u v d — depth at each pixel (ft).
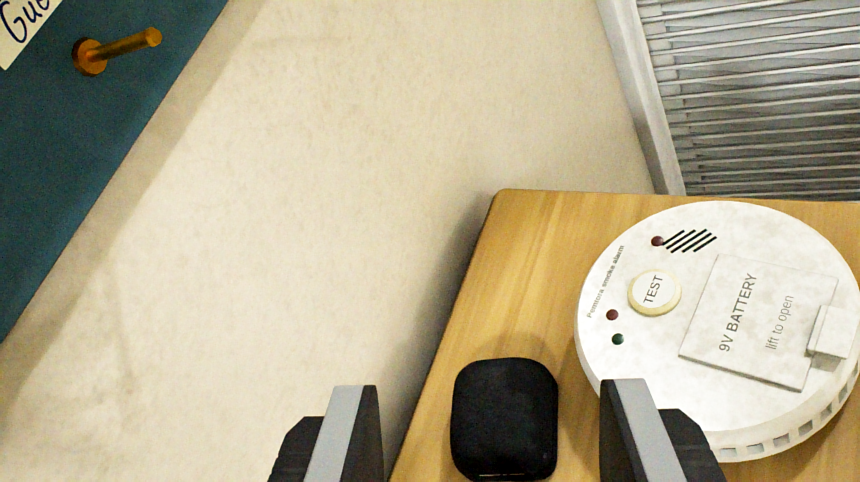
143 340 1.039
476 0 1.759
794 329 1.163
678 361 1.217
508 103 1.931
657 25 3.218
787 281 1.210
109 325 0.992
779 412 1.113
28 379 0.904
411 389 1.626
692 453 0.375
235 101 1.152
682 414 0.407
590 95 2.419
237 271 1.178
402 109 1.531
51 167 0.869
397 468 1.457
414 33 1.551
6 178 0.827
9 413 0.887
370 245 1.468
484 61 1.810
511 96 1.943
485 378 1.343
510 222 1.688
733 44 2.796
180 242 1.081
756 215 1.308
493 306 1.580
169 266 1.068
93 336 0.973
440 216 1.683
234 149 1.157
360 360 1.464
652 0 2.728
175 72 1.007
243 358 1.200
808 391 1.114
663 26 3.208
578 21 2.294
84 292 0.959
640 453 0.356
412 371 1.625
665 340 1.246
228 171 1.149
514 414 1.296
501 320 1.552
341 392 0.422
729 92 2.991
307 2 1.274
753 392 1.144
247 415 1.216
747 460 1.218
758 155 3.287
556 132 2.205
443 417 1.480
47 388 0.925
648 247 1.357
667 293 1.279
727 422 1.134
